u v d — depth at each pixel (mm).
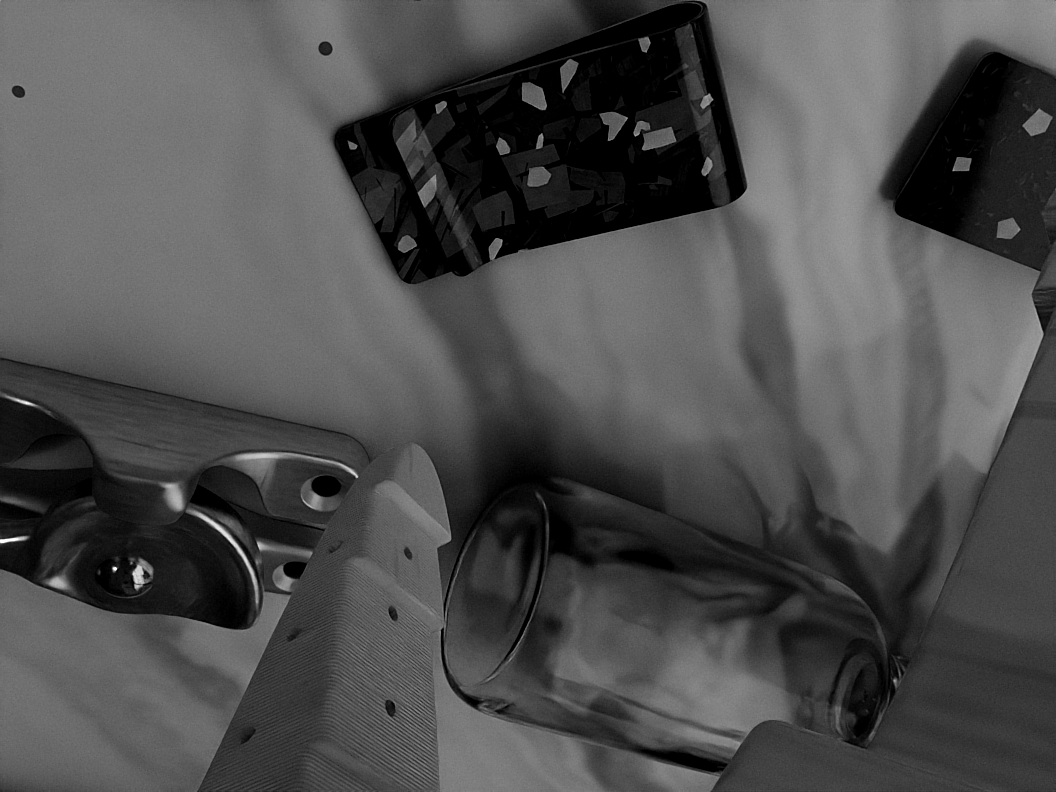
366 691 89
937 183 143
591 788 232
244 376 154
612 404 165
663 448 172
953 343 165
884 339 163
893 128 141
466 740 215
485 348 155
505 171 135
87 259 139
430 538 110
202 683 195
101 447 141
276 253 142
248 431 154
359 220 140
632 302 153
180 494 143
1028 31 134
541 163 134
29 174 131
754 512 184
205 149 132
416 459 111
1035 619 55
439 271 145
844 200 147
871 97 138
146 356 149
